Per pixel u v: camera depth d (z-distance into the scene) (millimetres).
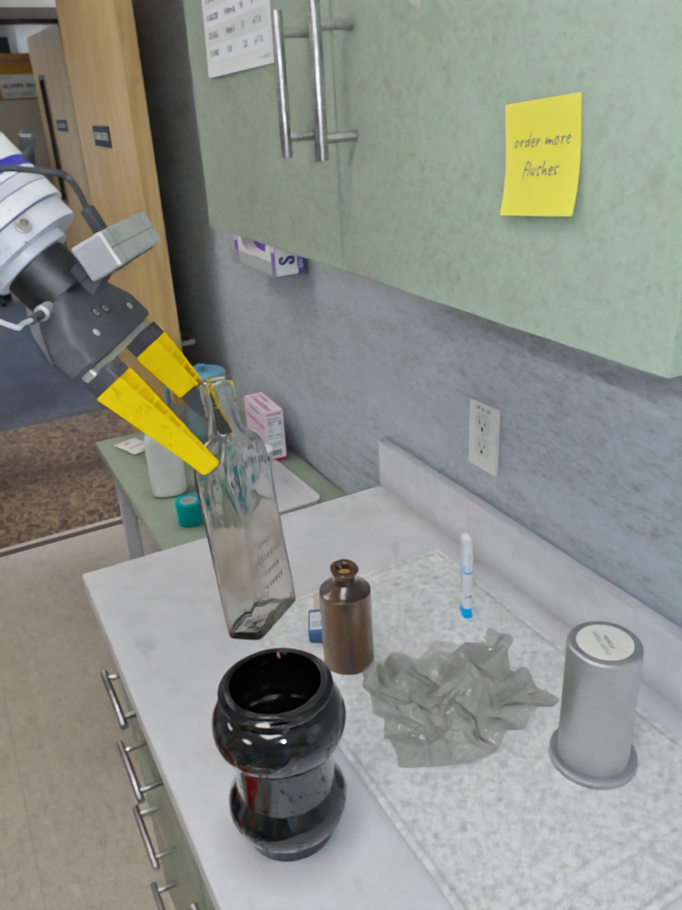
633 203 482
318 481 1832
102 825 1936
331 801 790
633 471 973
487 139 588
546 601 1157
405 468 1446
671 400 894
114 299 592
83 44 2286
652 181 466
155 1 2125
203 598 1234
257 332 2046
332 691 751
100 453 2069
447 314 1251
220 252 2152
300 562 1315
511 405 1160
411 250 717
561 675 1026
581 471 1059
